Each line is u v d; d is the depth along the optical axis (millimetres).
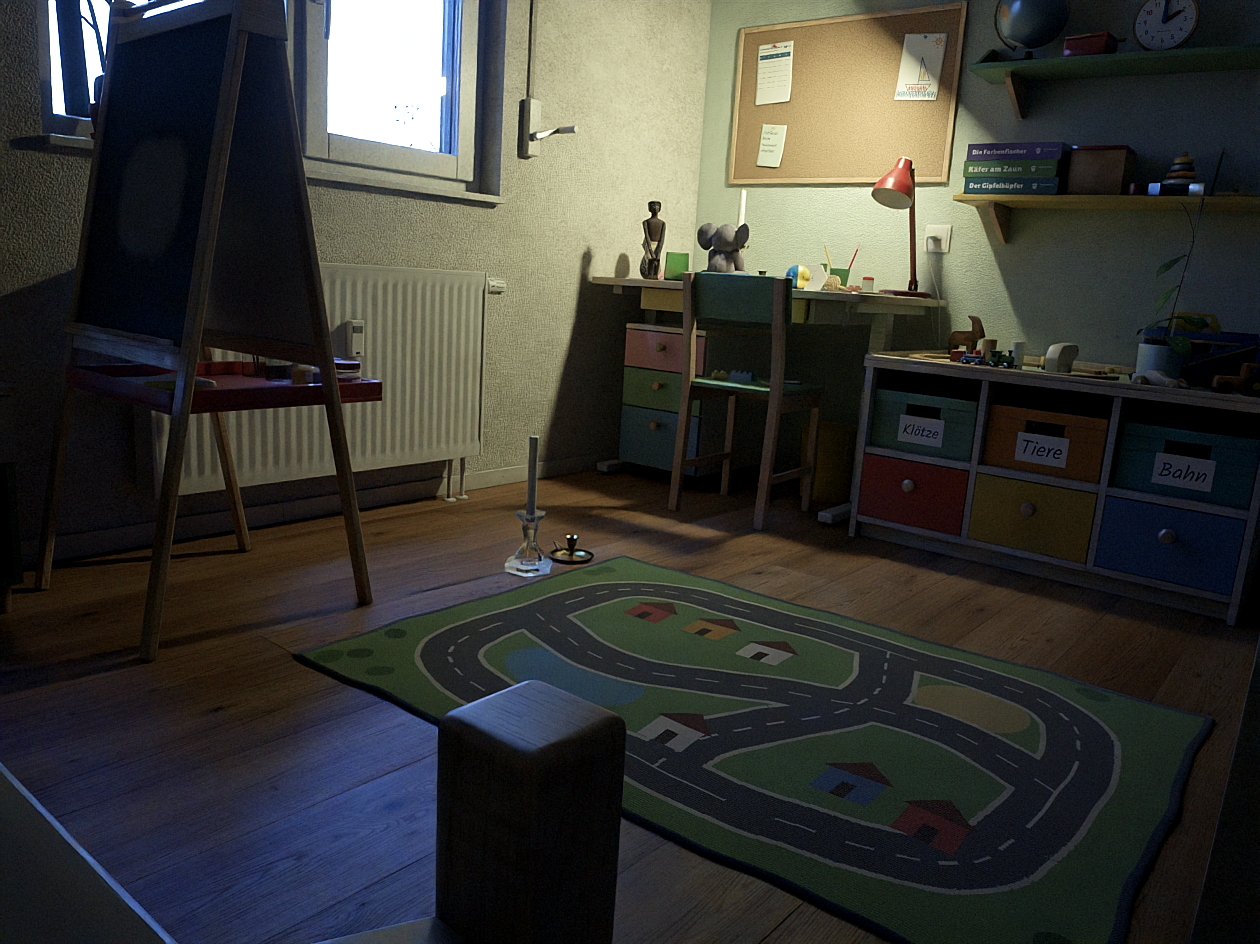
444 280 2668
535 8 2884
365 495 2727
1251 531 2137
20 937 419
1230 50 2385
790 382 2963
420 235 2726
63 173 1977
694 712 1556
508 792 271
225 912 1008
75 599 1875
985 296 3066
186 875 1063
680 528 2744
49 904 442
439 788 292
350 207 2532
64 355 1882
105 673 1558
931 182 3117
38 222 1958
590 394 3434
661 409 3256
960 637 1999
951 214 3101
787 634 1939
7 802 528
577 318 3307
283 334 1858
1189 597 2269
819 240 3411
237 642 1724
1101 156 2644
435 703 1526
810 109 3354
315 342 1782
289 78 1614
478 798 280
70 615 1792
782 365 2707
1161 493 2271
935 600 2236
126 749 1324
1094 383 2300
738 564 2425
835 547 2648
